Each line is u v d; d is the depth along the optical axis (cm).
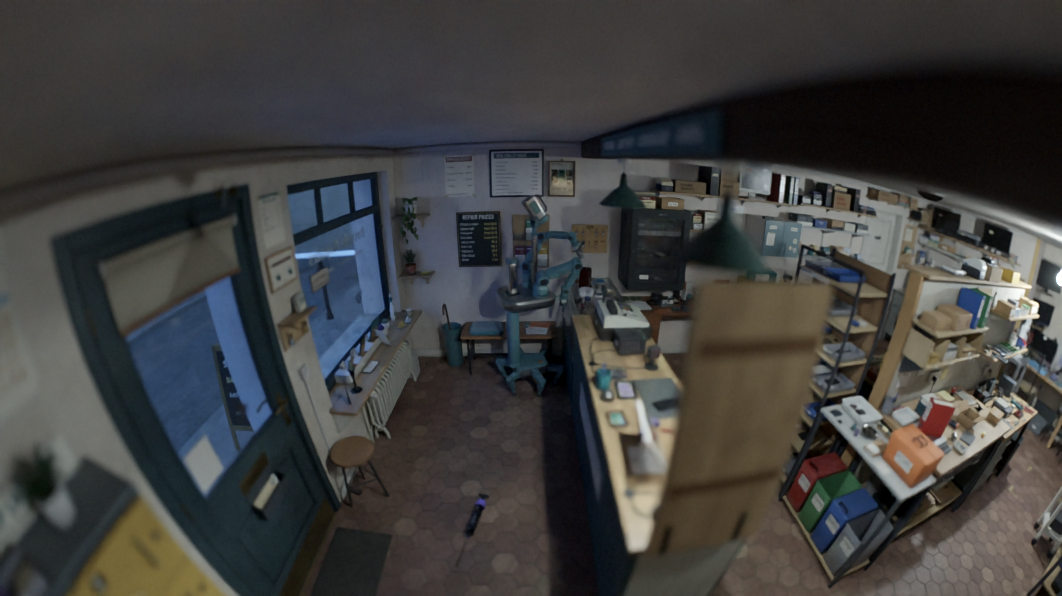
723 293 83.6
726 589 164.7
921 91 26.1
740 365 89.0
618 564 135.5
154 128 51.0
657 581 126.0
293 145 170.8
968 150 21.3
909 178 32.8
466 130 211.8
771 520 205.9
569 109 129.7
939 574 112.2
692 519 104.3
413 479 257.1
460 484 255.7
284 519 160.0
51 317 44.6
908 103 29.0
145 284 85.4
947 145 24.4
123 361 74.9
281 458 168.3
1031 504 100.3
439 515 227.6
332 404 235.6
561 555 200.6
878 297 174.7
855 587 137.0
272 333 169.2
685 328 428.5
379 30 39.8
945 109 23.1
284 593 139.1
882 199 343.6
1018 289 144.9
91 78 17.5
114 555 36.8
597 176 363.1
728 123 82.2
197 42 25.3
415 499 239.1
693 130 99.7
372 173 325.0
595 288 368.8
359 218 307.2
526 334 386.0
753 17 31.5
